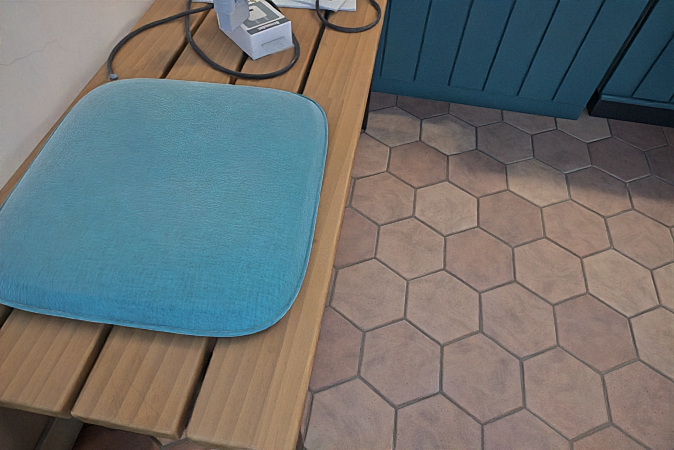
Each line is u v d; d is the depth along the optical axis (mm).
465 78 1281
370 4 786
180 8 751
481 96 1326
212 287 413
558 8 1089
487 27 1155
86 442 774
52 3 581
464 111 1342
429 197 1136
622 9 1067
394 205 1116
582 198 1157
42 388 384
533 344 915
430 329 925
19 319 419
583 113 1361
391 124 1293
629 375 886
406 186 1155
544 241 1070
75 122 533
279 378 397
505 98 1318
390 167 1192
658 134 1318
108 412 375
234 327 409
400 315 941
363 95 637
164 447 777
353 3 776
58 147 507
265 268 428
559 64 1201
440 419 821
